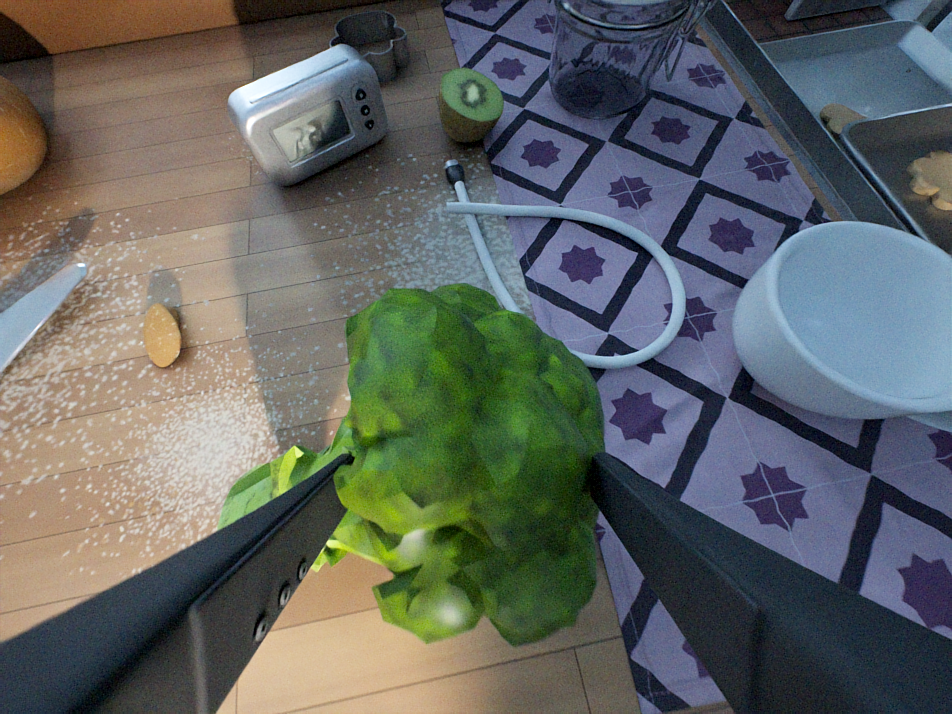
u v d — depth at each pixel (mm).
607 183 292
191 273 277
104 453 230
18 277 282
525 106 328
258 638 60
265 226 291
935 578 189
